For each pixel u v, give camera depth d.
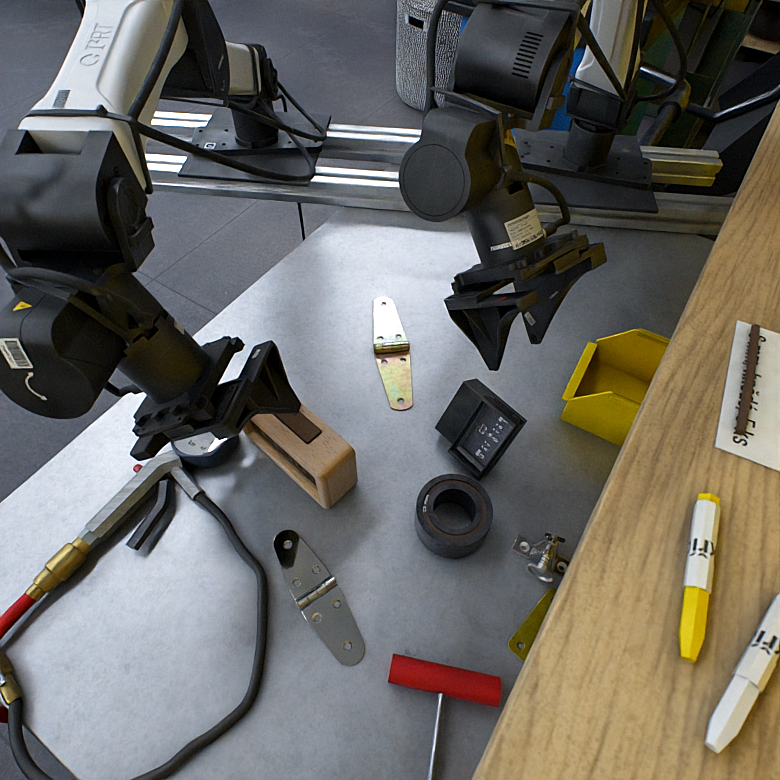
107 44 0.378
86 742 0.425
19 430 1.626
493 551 0.518
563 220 0.493
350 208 0.828
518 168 0.433
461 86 0.415
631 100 0.692
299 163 0.815
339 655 0.461
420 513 0.499
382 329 0.680
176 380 0.412
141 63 0.396
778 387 0.362
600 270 0.753
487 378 0.640
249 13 3.453
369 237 0.788
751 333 0.385
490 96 0.408
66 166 0.324
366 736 0.429
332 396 0.622
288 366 0.646
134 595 0.490
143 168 0.376
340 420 0.603
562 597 0.282
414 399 0.621
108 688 0.446
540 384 0.636
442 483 0.519
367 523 0.533
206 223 2.211
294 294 0.718
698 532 0.293
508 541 0.524
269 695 0.445
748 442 0.337
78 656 0.460
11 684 0.438
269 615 0.481
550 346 0.670
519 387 0.633
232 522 0.532
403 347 0.654
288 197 0.826
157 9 0.413
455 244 0.781
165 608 0.484
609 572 0.290
